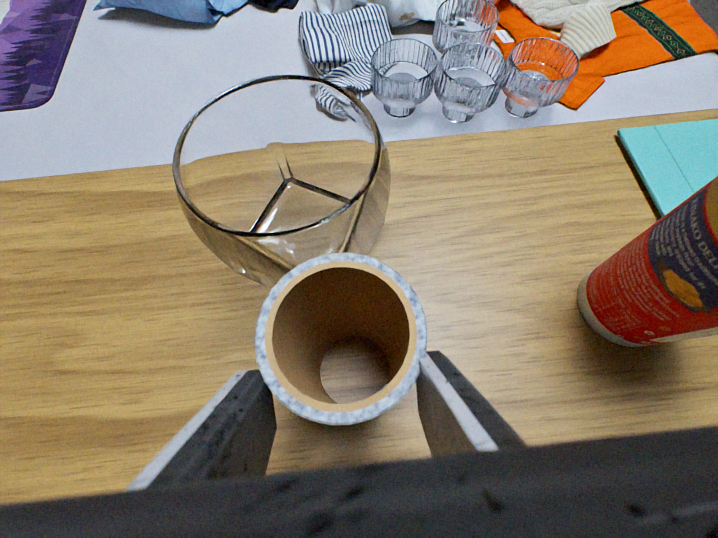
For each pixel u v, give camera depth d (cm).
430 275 20.6
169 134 47.0
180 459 5.3
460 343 19.0
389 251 21.3
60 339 19.7
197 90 50.4
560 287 20.1
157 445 17.4
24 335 19.8
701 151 22.9
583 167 23.5
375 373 18.5
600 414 17.4
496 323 19.4
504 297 20.0
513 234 21.6
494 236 21.6
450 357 18.7
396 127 46.4
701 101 46.7
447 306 19.8
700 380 17.9
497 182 23.2
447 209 22.4
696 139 23.4
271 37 54.7
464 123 46.4
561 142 24.4
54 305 20.5
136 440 17.5
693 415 17.2
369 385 18.2
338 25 50.7
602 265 18.2
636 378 18.0
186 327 19.8
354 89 47.9
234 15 57.2
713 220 11.4
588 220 21.8
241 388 8.1
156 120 48.2
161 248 21.9
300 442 17.2
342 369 18.6
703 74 48.8
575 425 17.2
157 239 22.2
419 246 21.4
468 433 5.3
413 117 47.1
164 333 19.7
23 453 17.4
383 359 18.7
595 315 18.3
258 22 56.3
